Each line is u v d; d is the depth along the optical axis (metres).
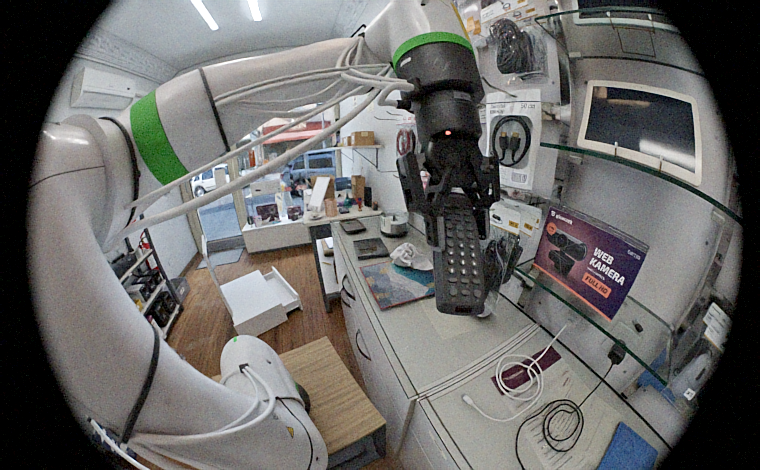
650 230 0.174
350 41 0.214
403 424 0.401
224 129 0.163
